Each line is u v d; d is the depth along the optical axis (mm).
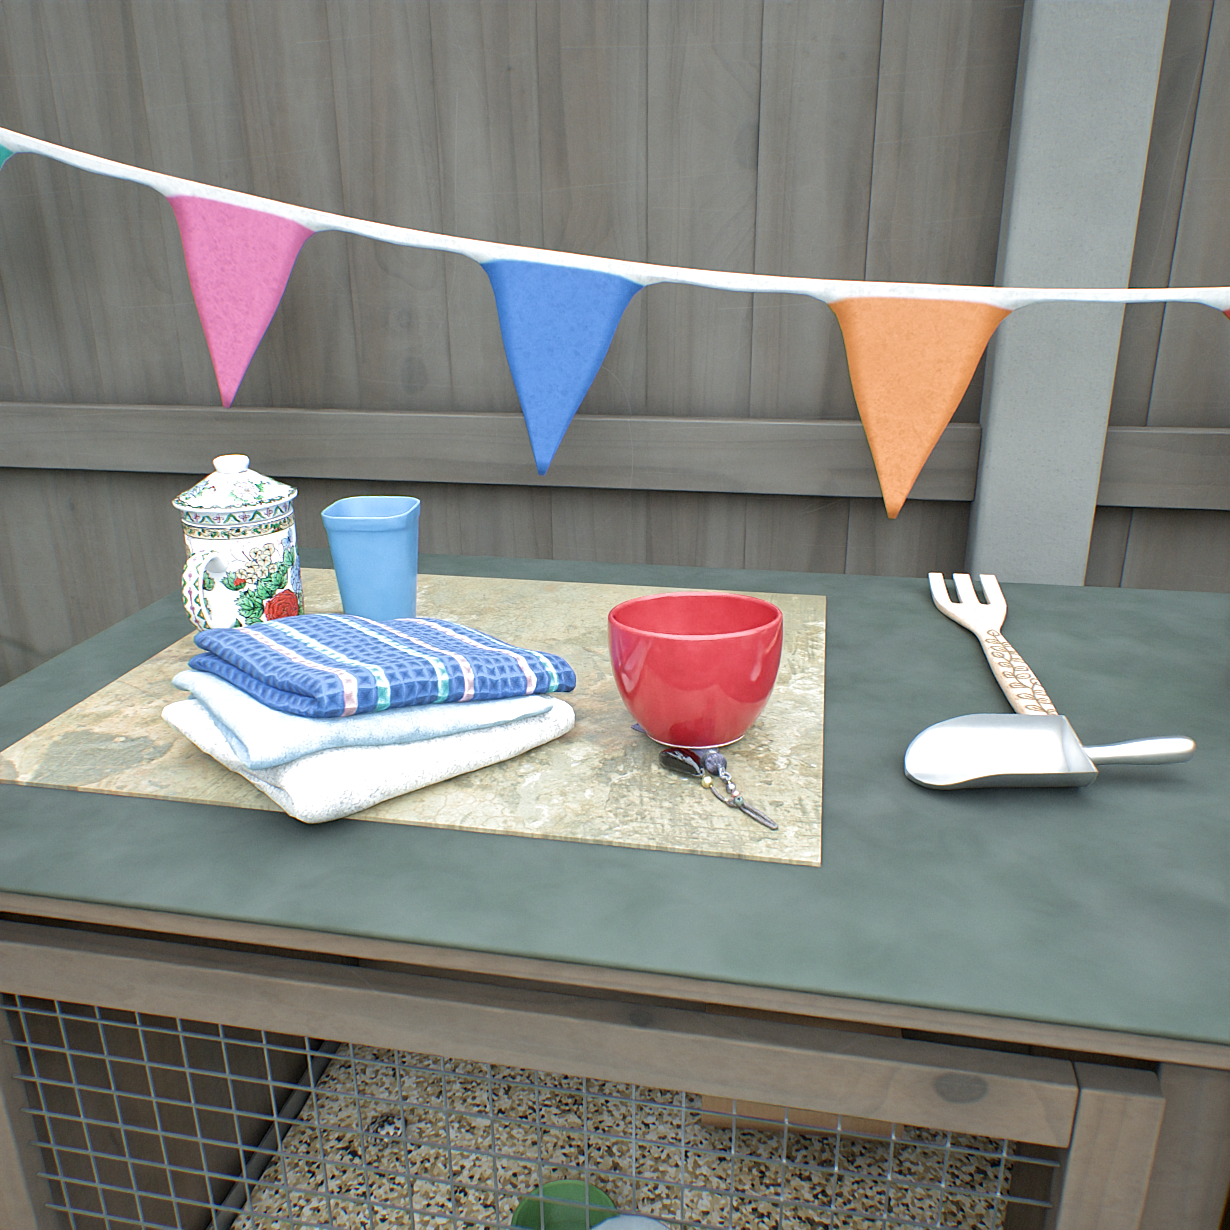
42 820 552
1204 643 767
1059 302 880
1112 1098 453
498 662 605
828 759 606
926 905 474
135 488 1176
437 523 1117
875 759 605
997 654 720
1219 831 529
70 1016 581
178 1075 842
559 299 908
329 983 524
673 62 925
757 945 449
